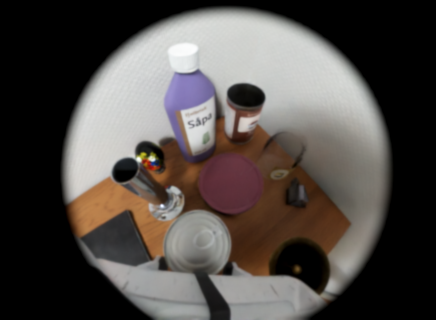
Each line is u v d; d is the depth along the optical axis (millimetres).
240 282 118
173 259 150
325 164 310
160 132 317
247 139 337
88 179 277
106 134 237
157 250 243
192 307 68
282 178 294
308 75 237
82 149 222
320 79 224
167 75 228
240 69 313
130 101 223
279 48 249
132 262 222
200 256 153
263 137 363
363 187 256
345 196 304
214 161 230
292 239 172
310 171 359
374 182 231
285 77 277
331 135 264
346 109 216
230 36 234
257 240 262
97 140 232
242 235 264
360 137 219
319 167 328
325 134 274
